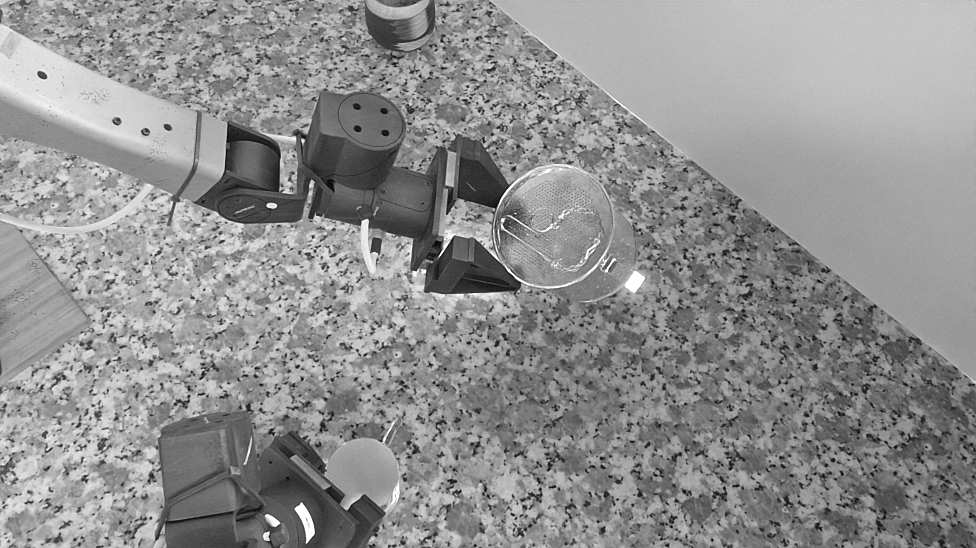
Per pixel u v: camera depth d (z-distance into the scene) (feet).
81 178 3.042
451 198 2.255
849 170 2.659
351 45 3.450
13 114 1.704
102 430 2.580
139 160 1.893
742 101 2.829
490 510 2.525
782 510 2.577
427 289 2.317
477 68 3.427
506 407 2.693
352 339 2.782
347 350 2.761
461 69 3.419
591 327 2.857
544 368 2.770
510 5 3.526
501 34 3.532
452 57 3.449
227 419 1.740
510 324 2.845
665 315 2.897
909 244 2.665
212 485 1.604
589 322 2.866
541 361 2.782
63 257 2.875
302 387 2.687
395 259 2.947
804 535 2.543
